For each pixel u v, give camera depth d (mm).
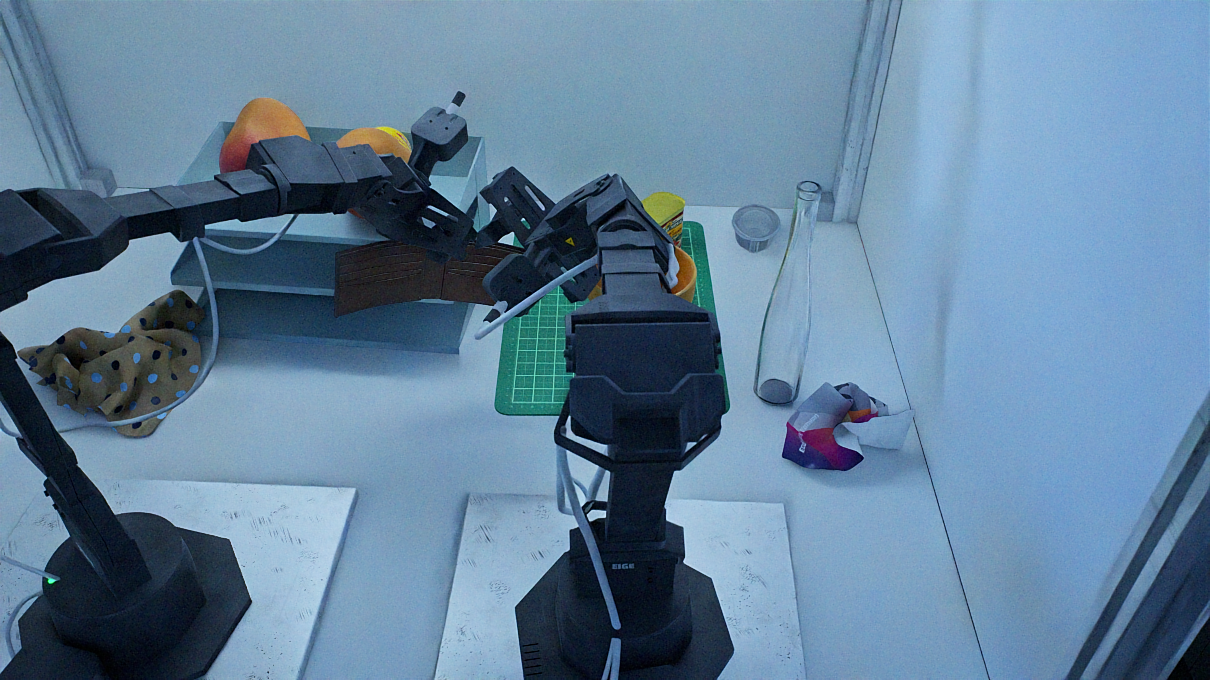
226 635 953
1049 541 831
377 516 1101
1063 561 803
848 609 1014
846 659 969
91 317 1370
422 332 1339
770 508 1097
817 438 1198
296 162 878
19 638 955
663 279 742
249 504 1091
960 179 1089
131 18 1453
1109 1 757
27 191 763
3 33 1433
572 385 612
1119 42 739
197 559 1020
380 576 1038
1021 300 908
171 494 1100
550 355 1317
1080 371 785
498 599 998
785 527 1076
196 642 944
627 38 1445
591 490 830
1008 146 952
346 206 916
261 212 846
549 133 1548
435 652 969
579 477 1151
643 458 624
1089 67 787
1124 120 727
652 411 613
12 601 988
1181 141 650
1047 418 843
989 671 955
